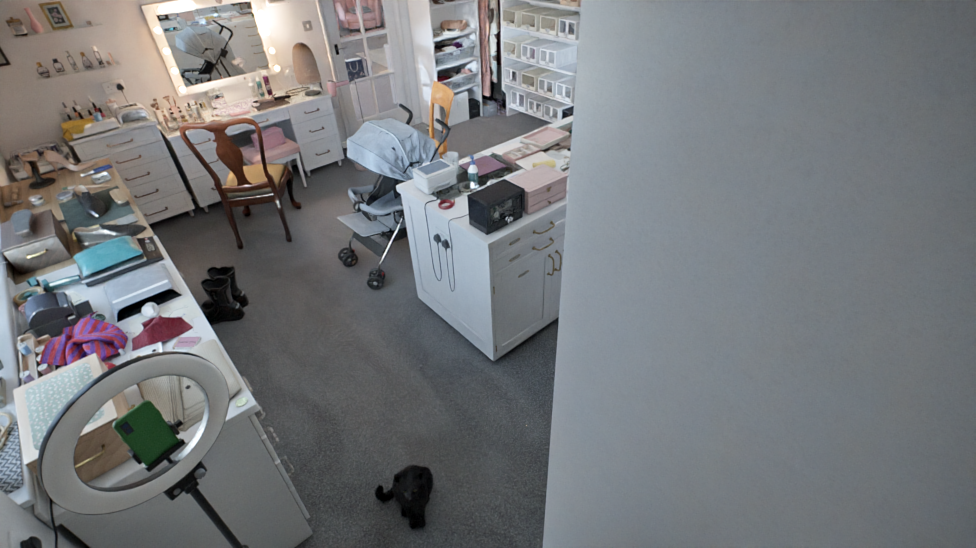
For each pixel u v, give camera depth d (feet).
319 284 11.777
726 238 1.810
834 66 1.338
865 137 1.353
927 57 1.189
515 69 18.357
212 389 3.631
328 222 13.972
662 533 2.995
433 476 7.838
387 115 18.591
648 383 2.495
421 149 10.674
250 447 5.683
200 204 14.176
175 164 14.480
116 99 13.072
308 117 15.095
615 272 2.332
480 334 9.337
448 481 7.764
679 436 2.488
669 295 2.137
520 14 17.059
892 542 1.825
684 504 2.700
